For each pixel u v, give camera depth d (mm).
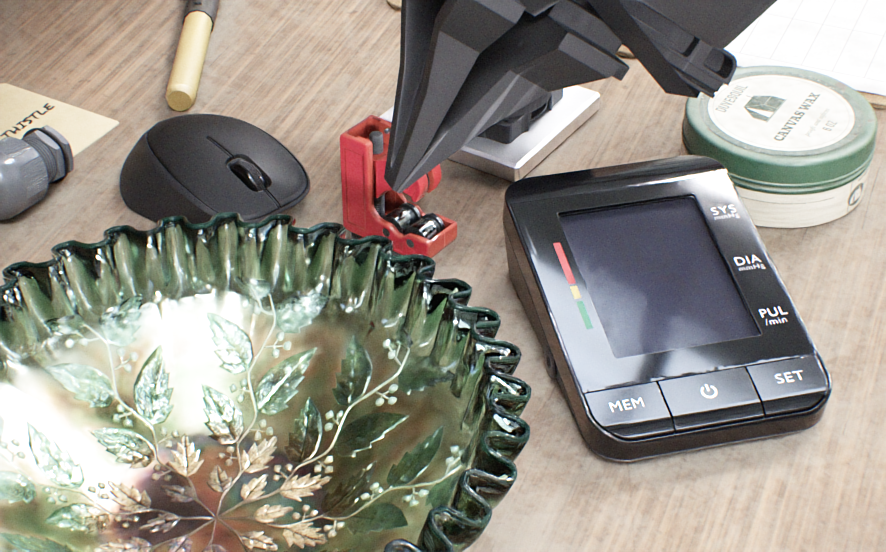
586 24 560
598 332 669
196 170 768
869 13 929
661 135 839
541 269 691
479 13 530
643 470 649
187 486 630
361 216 744
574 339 667
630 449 640
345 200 745
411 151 566
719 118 783
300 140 836
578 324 672
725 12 475
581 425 651
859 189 781
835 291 738
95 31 924
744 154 758
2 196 761
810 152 760
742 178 763
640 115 854
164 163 773
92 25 930
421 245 728
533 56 549
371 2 950
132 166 792
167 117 854
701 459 654
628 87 875
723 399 649
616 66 550
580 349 663
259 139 788
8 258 759
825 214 773
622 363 659
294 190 771
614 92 871
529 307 710
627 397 648
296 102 865
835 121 780
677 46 588
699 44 585
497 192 800
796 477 646
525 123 818
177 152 776
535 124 826
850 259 756
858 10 931
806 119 782
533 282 690
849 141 767
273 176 772
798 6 935
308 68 892
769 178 759
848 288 740
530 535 622
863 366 698
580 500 637
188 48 879
